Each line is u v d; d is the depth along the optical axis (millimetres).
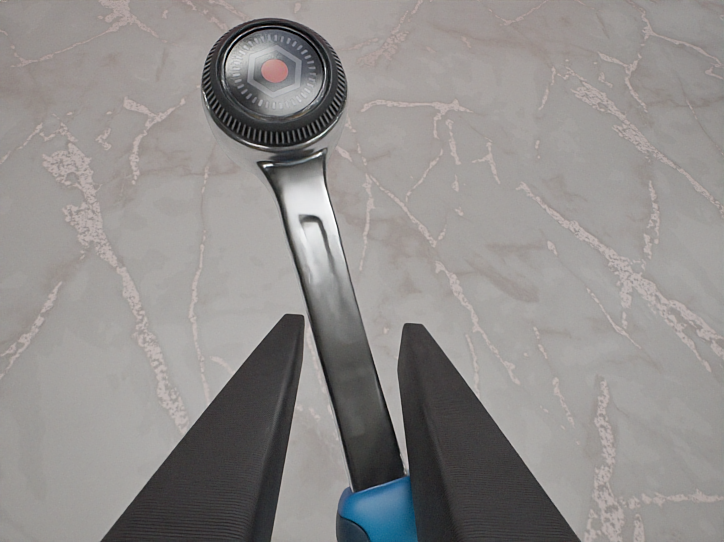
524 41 353
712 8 406
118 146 264
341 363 89
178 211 246
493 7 371
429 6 362
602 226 271
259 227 247
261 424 63
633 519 195
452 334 228
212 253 236
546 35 360
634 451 209
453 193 272
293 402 85
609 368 227
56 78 285
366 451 86
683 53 367
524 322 235
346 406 88
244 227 246
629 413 217
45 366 201
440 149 288
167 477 53
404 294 236
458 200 270
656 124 321
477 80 324
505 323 234
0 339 204
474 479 57
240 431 61
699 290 256
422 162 281
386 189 268
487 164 286
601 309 243
